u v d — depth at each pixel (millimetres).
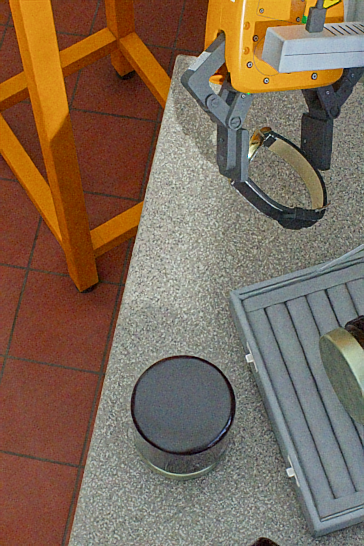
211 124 1070
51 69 1403
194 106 1077
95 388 1932
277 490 942
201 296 1006
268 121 1070
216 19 892
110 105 2134
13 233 2040
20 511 1855
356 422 940
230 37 880
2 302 1991
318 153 953
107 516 936
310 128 956
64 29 2199
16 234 2039
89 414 1915
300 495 920
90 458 954
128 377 980
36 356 1954
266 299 976
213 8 893
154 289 1009
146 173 2080
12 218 2051
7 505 1859
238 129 909
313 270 980
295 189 1044
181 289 1009
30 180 1925
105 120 2122
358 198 1039
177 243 1025
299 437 934
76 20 2206
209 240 1026
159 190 1045
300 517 933
